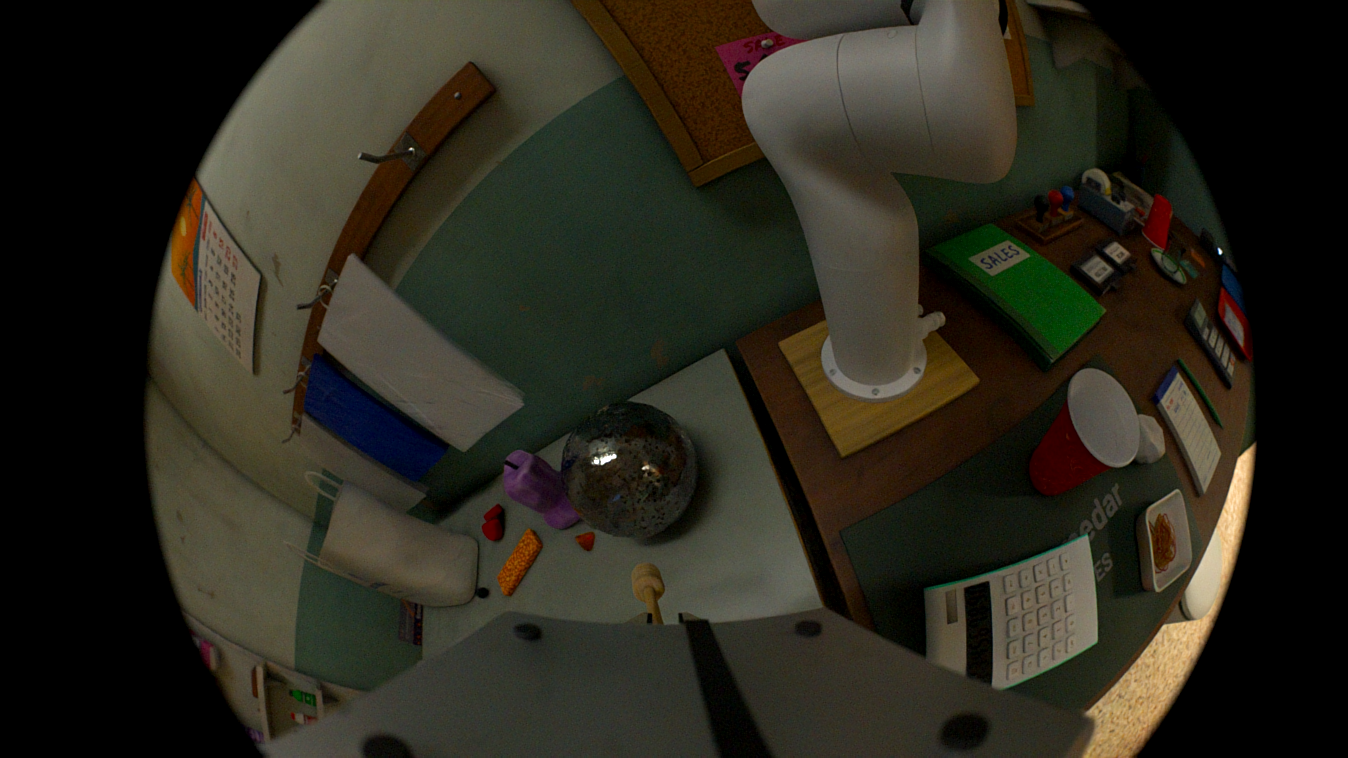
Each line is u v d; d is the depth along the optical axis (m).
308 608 0.366
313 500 0.488
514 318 0.349
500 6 0.074
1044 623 0.102
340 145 0.093
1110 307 0.160
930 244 0.374
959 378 0.259
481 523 0.522
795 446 0.326
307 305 0.150
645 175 0.264
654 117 0.209
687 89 0.190
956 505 0.211
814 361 0.361
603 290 0.356
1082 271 0.194
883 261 0.180
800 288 0.411
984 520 0.190
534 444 0.537
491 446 0.514
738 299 0.407
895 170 0.123
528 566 0.399
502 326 0.352
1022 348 0.234
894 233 0.163
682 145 0.232
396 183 0.163
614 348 0.425
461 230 0.245
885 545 0.228
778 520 0.292
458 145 0.176
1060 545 0.133
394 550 0.315
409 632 0.649
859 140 0.110
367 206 0.160
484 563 0.456
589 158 0.236
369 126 0.103
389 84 0.081
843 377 0.320
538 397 0.457
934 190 0.302
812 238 0.202
